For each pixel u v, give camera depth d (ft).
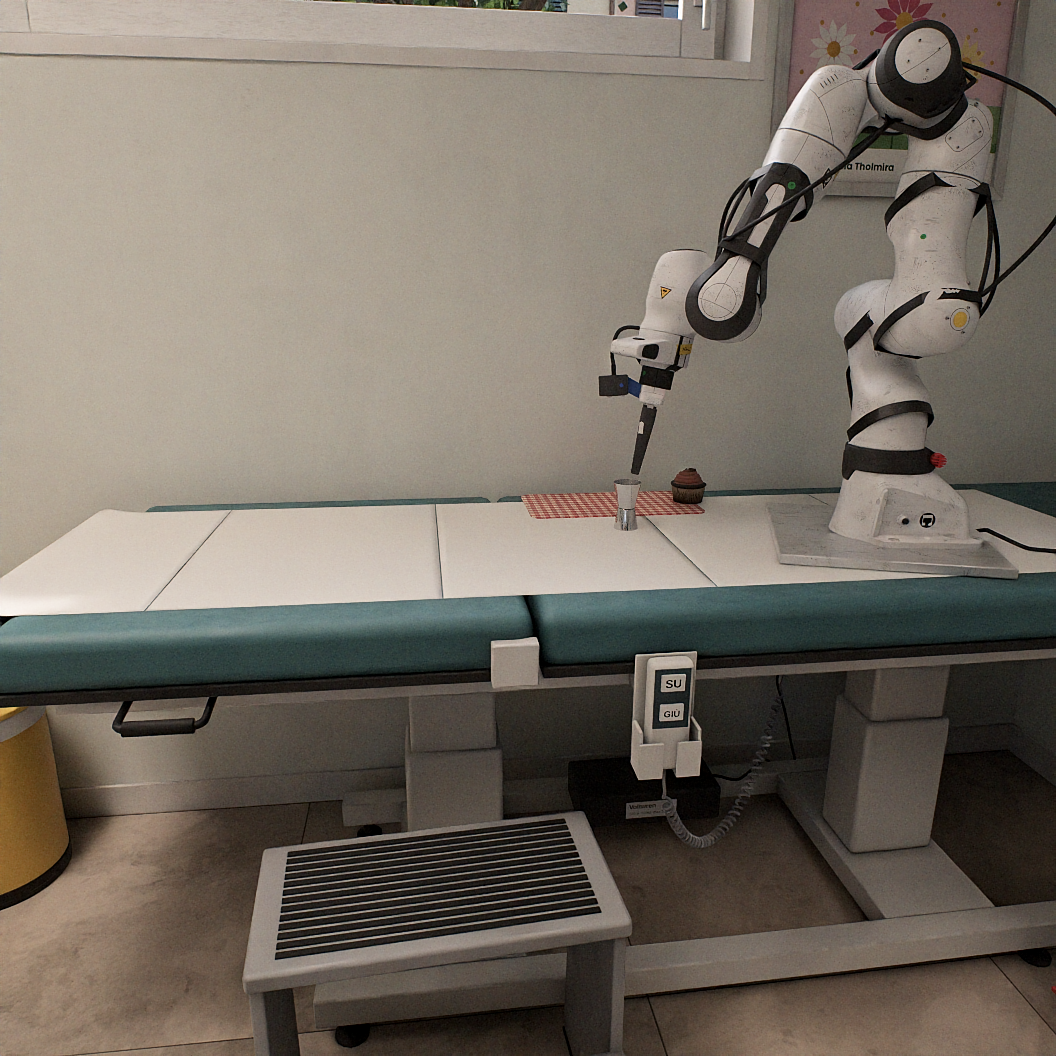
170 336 4.923
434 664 3.254
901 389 3.928
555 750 6.054
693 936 4.641
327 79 4.659
